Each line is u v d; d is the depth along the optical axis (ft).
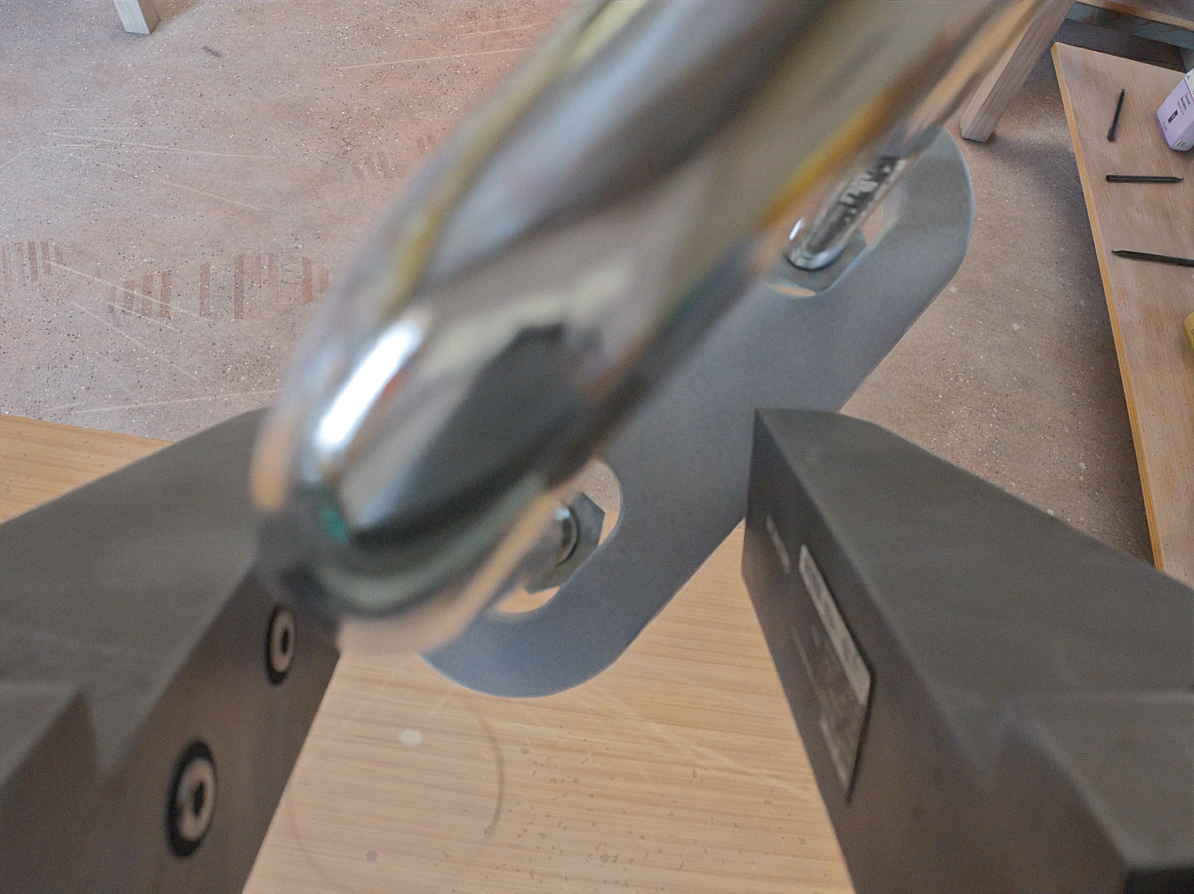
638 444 0.402
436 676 0.864
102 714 0.175
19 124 4.428
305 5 5.061
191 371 3.880
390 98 4.780
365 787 0.809
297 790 0.800
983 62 0.243
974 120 5.026
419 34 5.041
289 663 0.270
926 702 0.194
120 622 0.208
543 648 0.392
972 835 0.169
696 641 0.910
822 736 0.270
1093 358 4.507
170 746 0.187
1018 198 4.990
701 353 0.407
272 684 0.255
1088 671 0.202
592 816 0.820
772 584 0.346
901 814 0.206
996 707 0.188
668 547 0.397
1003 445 4.188
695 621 0.919
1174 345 3.754
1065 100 4.491
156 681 0.187
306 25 4.981
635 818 0.823
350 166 4.523
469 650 0.392
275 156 4.502
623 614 0.394
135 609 0.214
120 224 4.200
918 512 0.286
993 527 0.277
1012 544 0.265
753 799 0.843
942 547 0.262
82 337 3.896
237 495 0.281
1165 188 4.226
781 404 0.404
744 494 0.399
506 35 5.117
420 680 0.860
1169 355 3.723
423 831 0.797
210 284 4.099
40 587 0.222
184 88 4.658
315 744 0.821
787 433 0.354
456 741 0.838
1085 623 0.222
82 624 0.207
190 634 0.205
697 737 0.865
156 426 3.742
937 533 0.271
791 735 0.876
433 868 0.783
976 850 0.166
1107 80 4.572
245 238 4.244
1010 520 0.282
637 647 0.900
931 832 0.188
